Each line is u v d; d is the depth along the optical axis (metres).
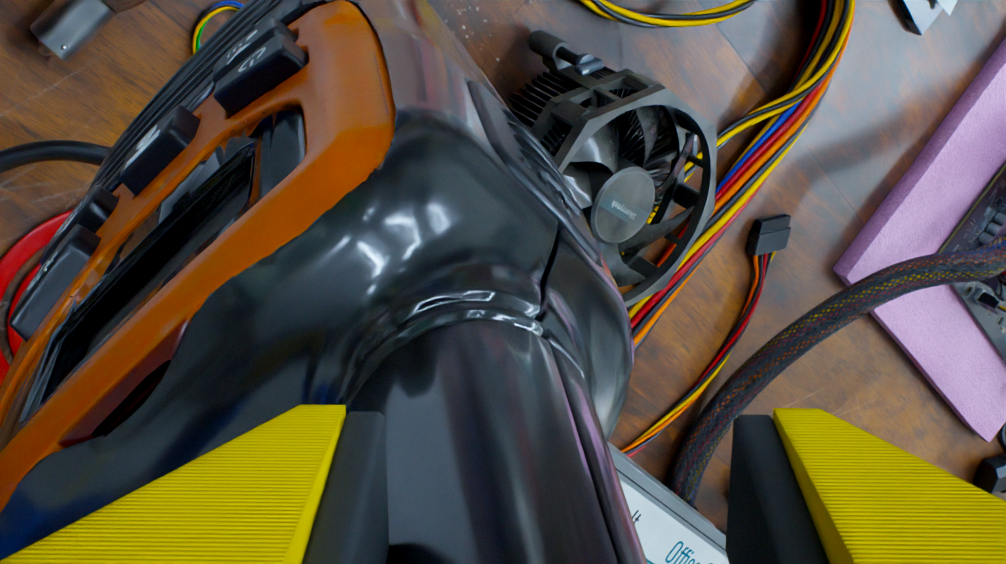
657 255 0.648
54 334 0.123
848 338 0.783
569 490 0.071
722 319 0.702
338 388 0.092
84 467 0.095
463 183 0.098
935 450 0.911
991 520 0.055
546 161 0.118
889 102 0.705
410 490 0.073
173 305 0.096
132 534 0.053
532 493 0.070
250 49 0.138
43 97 0.432
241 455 0.062
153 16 0.442
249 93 0.129
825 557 0.055
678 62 0.598
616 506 0.074
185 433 0.094
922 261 0.696
